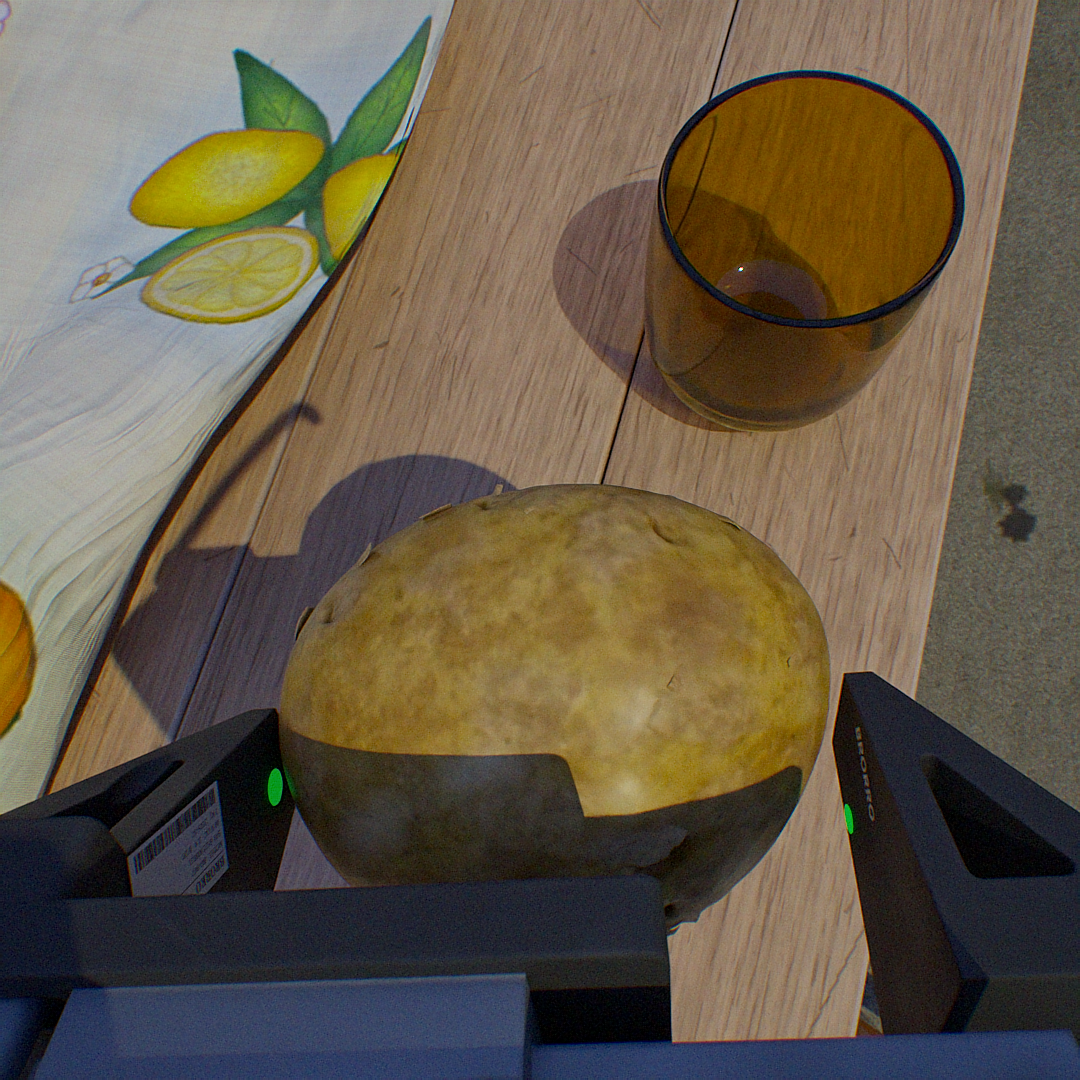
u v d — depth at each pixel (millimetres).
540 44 336
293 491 294
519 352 301
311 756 112
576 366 298
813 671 112
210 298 270
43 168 330
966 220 301
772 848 251
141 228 315
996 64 317
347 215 285
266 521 291
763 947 245
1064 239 1106
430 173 324
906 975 104
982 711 960
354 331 308
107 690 280
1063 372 1058
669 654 101
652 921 69
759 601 107
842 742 126
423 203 321
